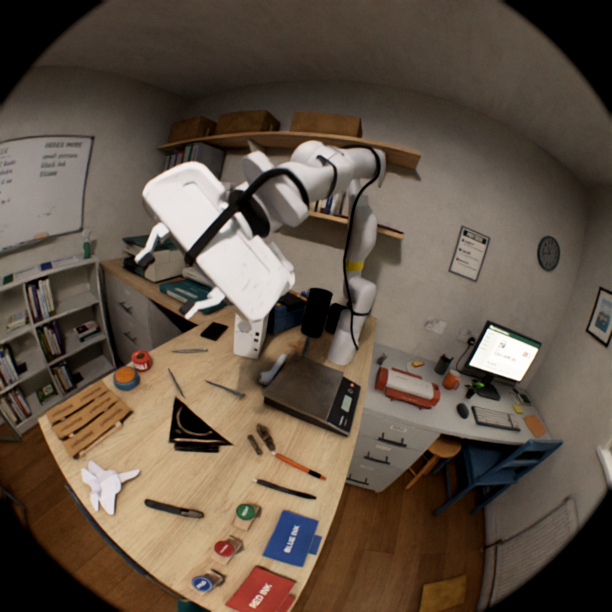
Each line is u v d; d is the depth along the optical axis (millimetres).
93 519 148
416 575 396
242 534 237
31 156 355
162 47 484
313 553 210
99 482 194
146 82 833
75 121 540
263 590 123
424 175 1006
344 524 805
